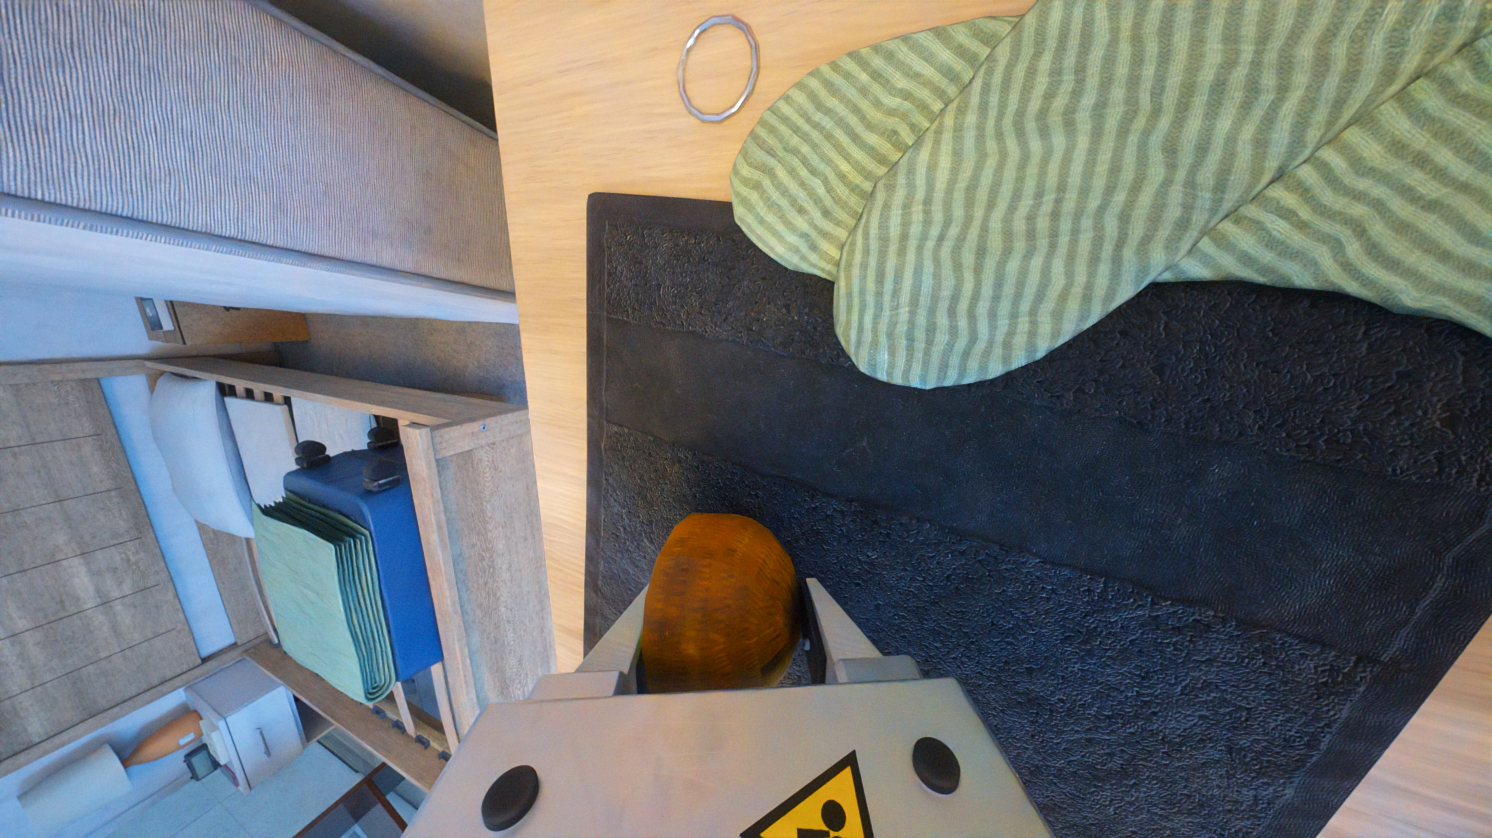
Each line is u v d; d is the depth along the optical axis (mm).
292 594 794
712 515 120
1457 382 74
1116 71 79
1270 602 91
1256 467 87
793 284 117
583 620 194
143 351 1534
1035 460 103
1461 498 77
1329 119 70
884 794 50
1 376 1270
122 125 260
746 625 94
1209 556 93
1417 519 80
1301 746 94
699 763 53
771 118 109
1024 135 86
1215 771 102
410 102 401
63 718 1436
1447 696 86
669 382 141
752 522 121
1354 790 95
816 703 61
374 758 2465
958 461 110
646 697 62
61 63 240
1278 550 89
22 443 1316
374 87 374
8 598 1322
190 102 283
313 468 877
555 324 161
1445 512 78
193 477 1424
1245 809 101
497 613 934
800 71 108
